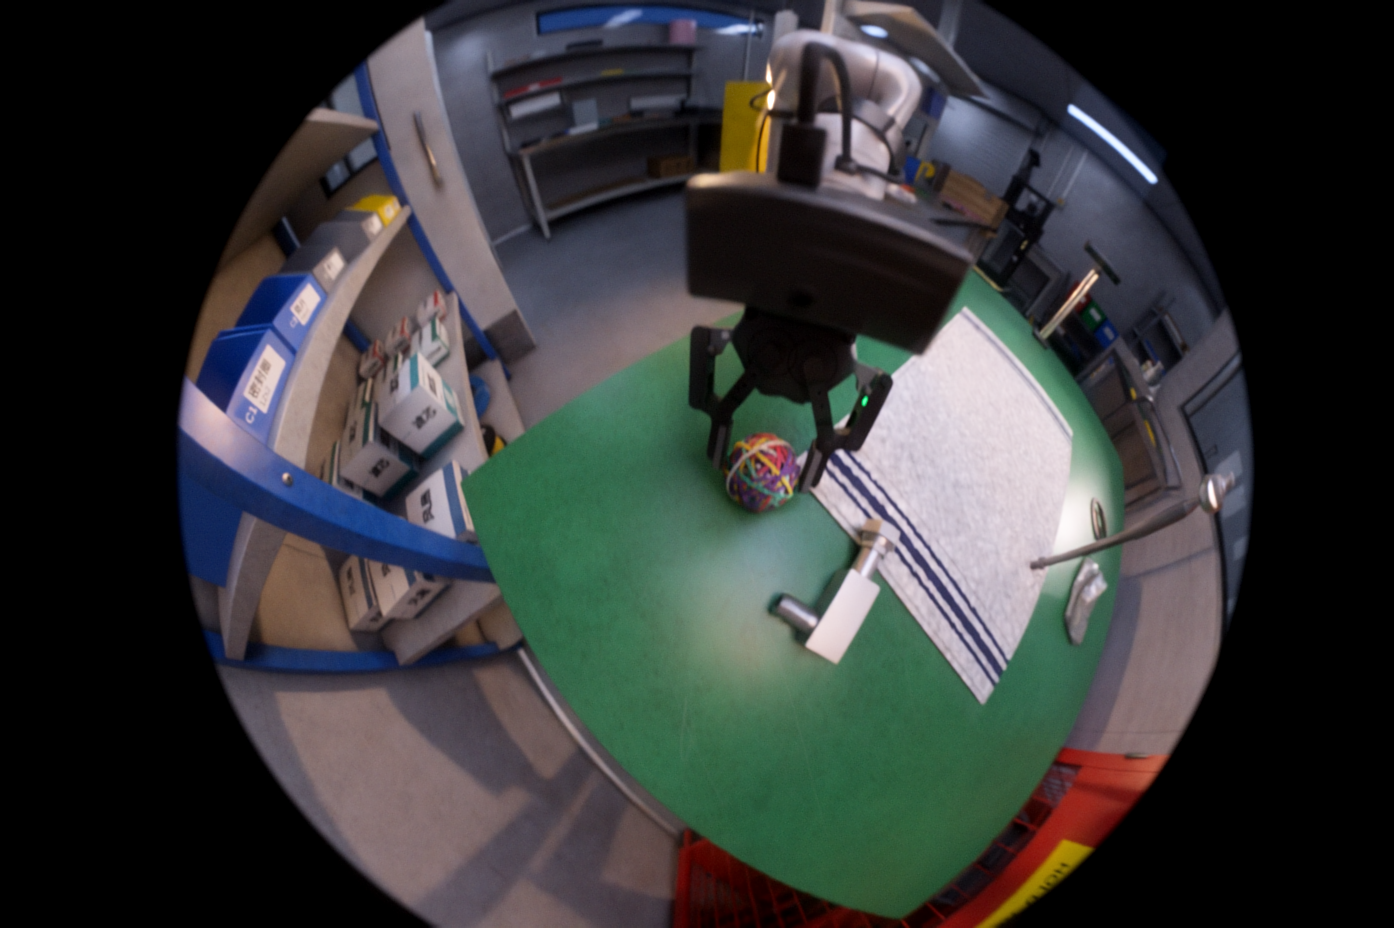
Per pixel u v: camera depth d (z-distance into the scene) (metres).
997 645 0.205
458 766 0.259
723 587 0.238
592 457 0.277
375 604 0.271
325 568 0.239
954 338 0.385
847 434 0.201
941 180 0.898
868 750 0.176
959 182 0.896
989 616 0.219
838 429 0.211
